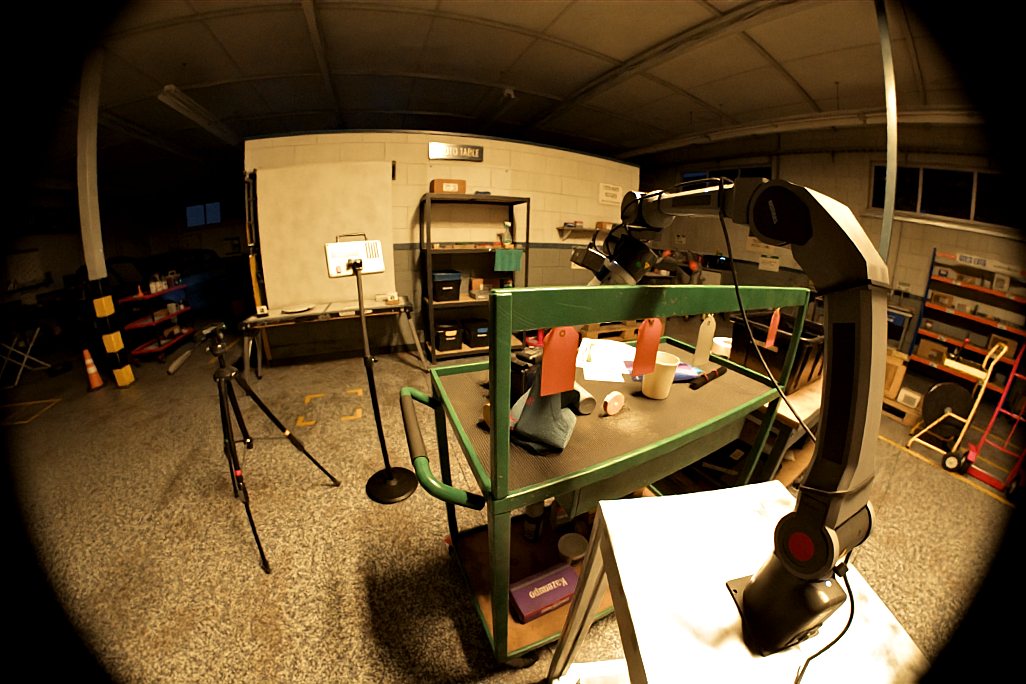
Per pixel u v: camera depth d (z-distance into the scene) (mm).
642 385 736
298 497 1328
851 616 142
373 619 830
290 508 1250
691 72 3000
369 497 1406
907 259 2661
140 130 2622
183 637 538
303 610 801
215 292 5213
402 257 3065
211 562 858
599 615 724
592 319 364
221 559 889
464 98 4462
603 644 780
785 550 191
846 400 168
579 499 509
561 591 773
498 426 353
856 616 171
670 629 223
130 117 2277
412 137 2703
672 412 647
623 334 3466
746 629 204
